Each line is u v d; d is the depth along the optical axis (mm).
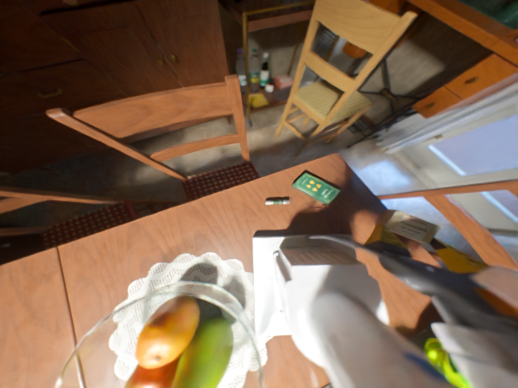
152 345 138
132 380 140
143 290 216
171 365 152
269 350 199
